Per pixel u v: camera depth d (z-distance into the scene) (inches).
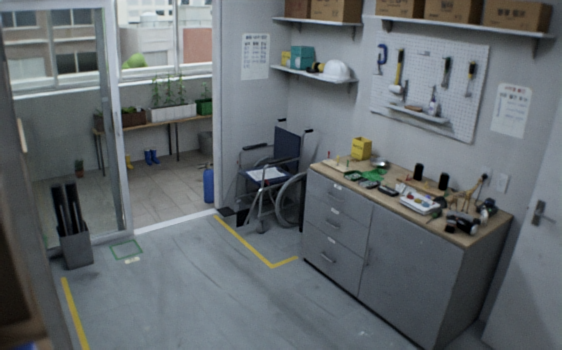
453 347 93.15
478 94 90.80
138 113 184.38
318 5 118.61
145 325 98.45
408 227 88.31
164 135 207.36
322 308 107.24
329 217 111.29
